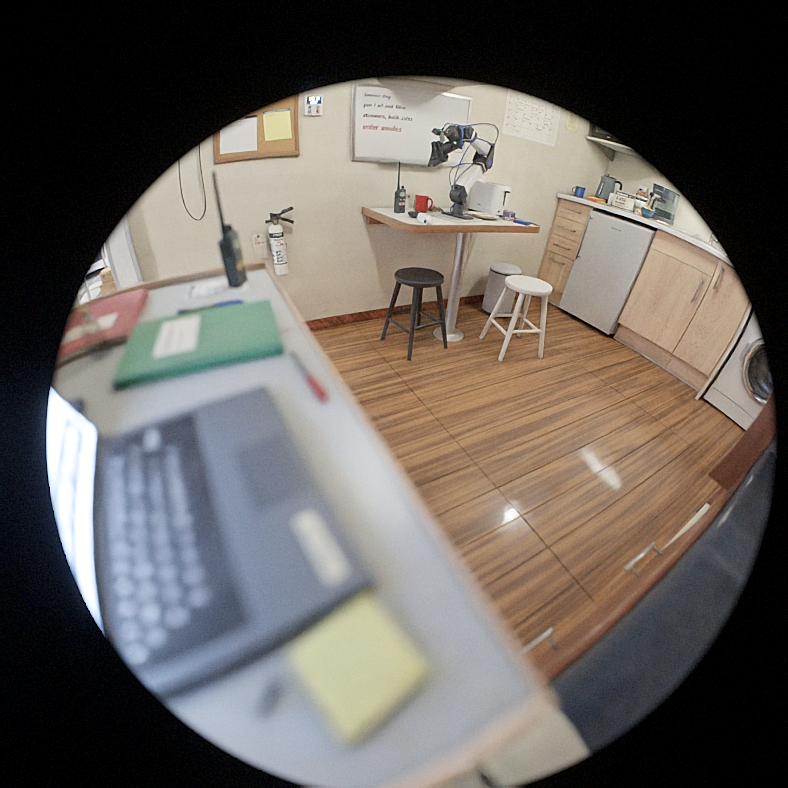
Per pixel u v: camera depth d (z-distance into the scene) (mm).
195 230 1458
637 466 1443
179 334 528
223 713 194
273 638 224
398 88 1381
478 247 2361
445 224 1550
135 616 217
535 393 1803
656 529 1195
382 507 333
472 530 1154
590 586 1022
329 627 239
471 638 249
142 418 402
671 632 494
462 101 1565
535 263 2736
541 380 1906
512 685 225
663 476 1407
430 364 1945
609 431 1611
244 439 365
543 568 1064
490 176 2008
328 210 1720
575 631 744
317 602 245
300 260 1835
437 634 250
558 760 357
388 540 307
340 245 1889
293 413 429
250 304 628
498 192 1787
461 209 1659
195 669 199
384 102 1423
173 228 1395
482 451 1444
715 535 668
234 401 413
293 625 232
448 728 203
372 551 298
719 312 1673
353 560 273
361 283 2123
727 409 1795
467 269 2451
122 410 410
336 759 183
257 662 223
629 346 2365
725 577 565
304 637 241
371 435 401
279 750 182
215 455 345
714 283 1634
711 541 654
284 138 1356
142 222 1286
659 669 452
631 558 1101
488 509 1224
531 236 2515
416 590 275
